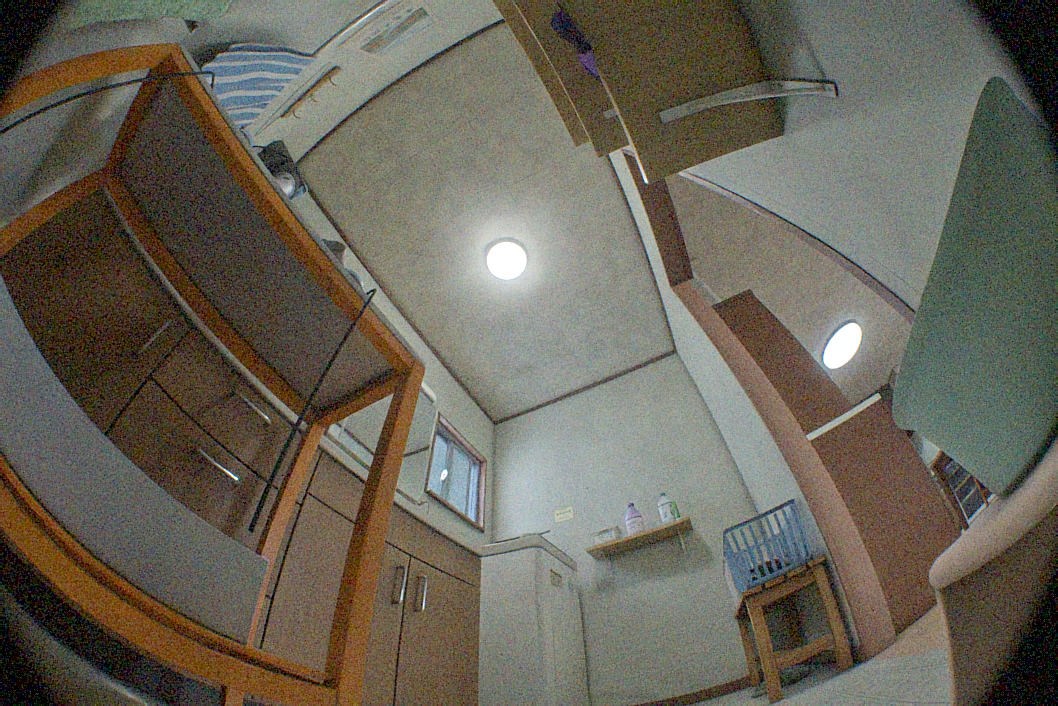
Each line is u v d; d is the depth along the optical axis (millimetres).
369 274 2248
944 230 60
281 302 530
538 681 1022
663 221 1699
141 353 418
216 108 311
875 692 178
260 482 619
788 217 518
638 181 1573
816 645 547
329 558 693
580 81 629
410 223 2073
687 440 2138
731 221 2054
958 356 67
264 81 527
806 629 892
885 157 216
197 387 549
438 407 2443
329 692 201
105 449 156
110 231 372
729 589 1363
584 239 2171
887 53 116
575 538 2045
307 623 544
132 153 301
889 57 117
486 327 2572
